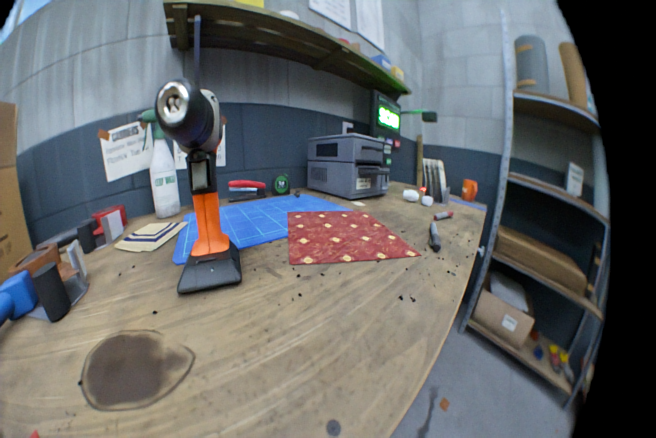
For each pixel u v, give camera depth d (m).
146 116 0.377
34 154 0.236
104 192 0.436
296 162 0.798
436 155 1.278
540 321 0.486
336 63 0.653
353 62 0.625
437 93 1.124
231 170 0.664
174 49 0.439
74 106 0.302
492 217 0.889
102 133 0.386
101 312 0.139
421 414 0.600
